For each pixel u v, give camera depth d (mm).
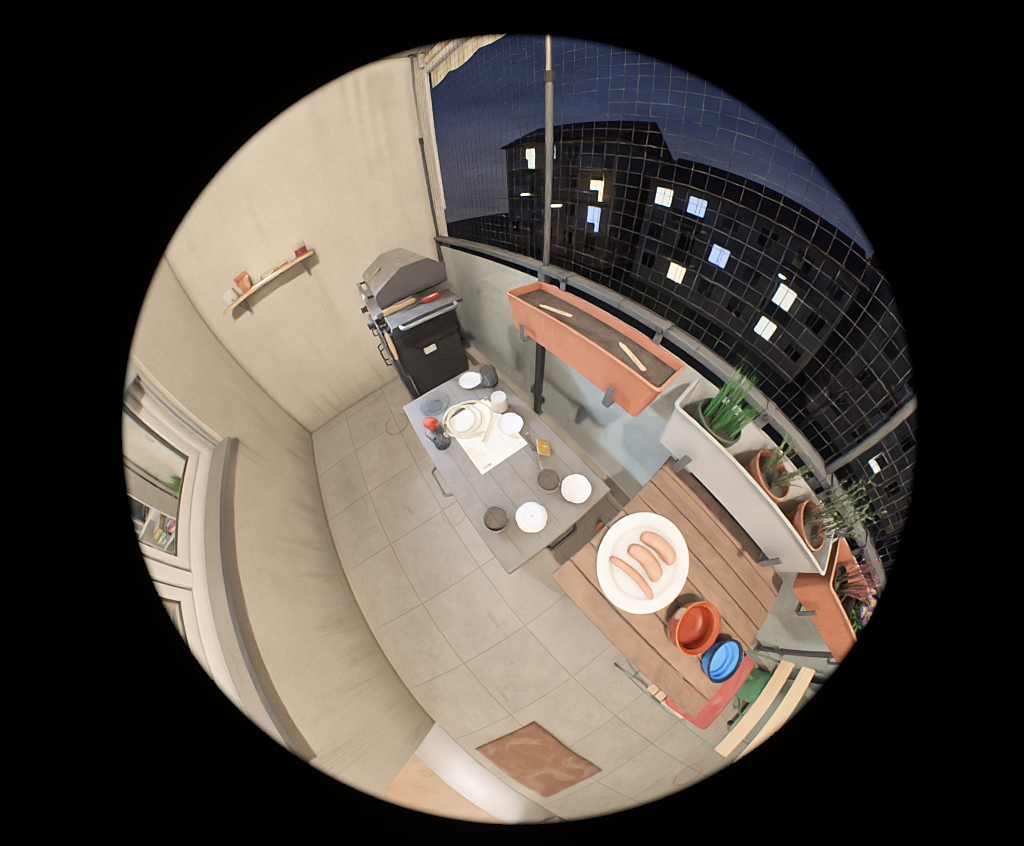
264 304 791
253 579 432
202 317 484
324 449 1535
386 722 406
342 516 1250
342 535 1180
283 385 1198
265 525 664
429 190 950
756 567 429
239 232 401
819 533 227
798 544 253
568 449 878
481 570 1113
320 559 921
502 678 779
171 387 281
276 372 1105
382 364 1725
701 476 478
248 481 676
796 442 298
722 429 415
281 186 405
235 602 290
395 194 877
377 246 1070
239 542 462
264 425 983
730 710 402
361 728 298
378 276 924
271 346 980
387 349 1197
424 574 1090
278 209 492
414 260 870
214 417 552
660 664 341
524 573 1103
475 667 812
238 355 816
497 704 686
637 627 409
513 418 953
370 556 1124
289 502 934
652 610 416
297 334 1080
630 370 497
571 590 479
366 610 940
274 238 592
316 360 1297
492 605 1009
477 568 1119
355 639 721
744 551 466
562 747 493
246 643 223
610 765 367
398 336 1076
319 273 940
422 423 961
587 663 808
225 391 673
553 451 875
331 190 625
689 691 273
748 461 445
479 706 675
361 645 721
